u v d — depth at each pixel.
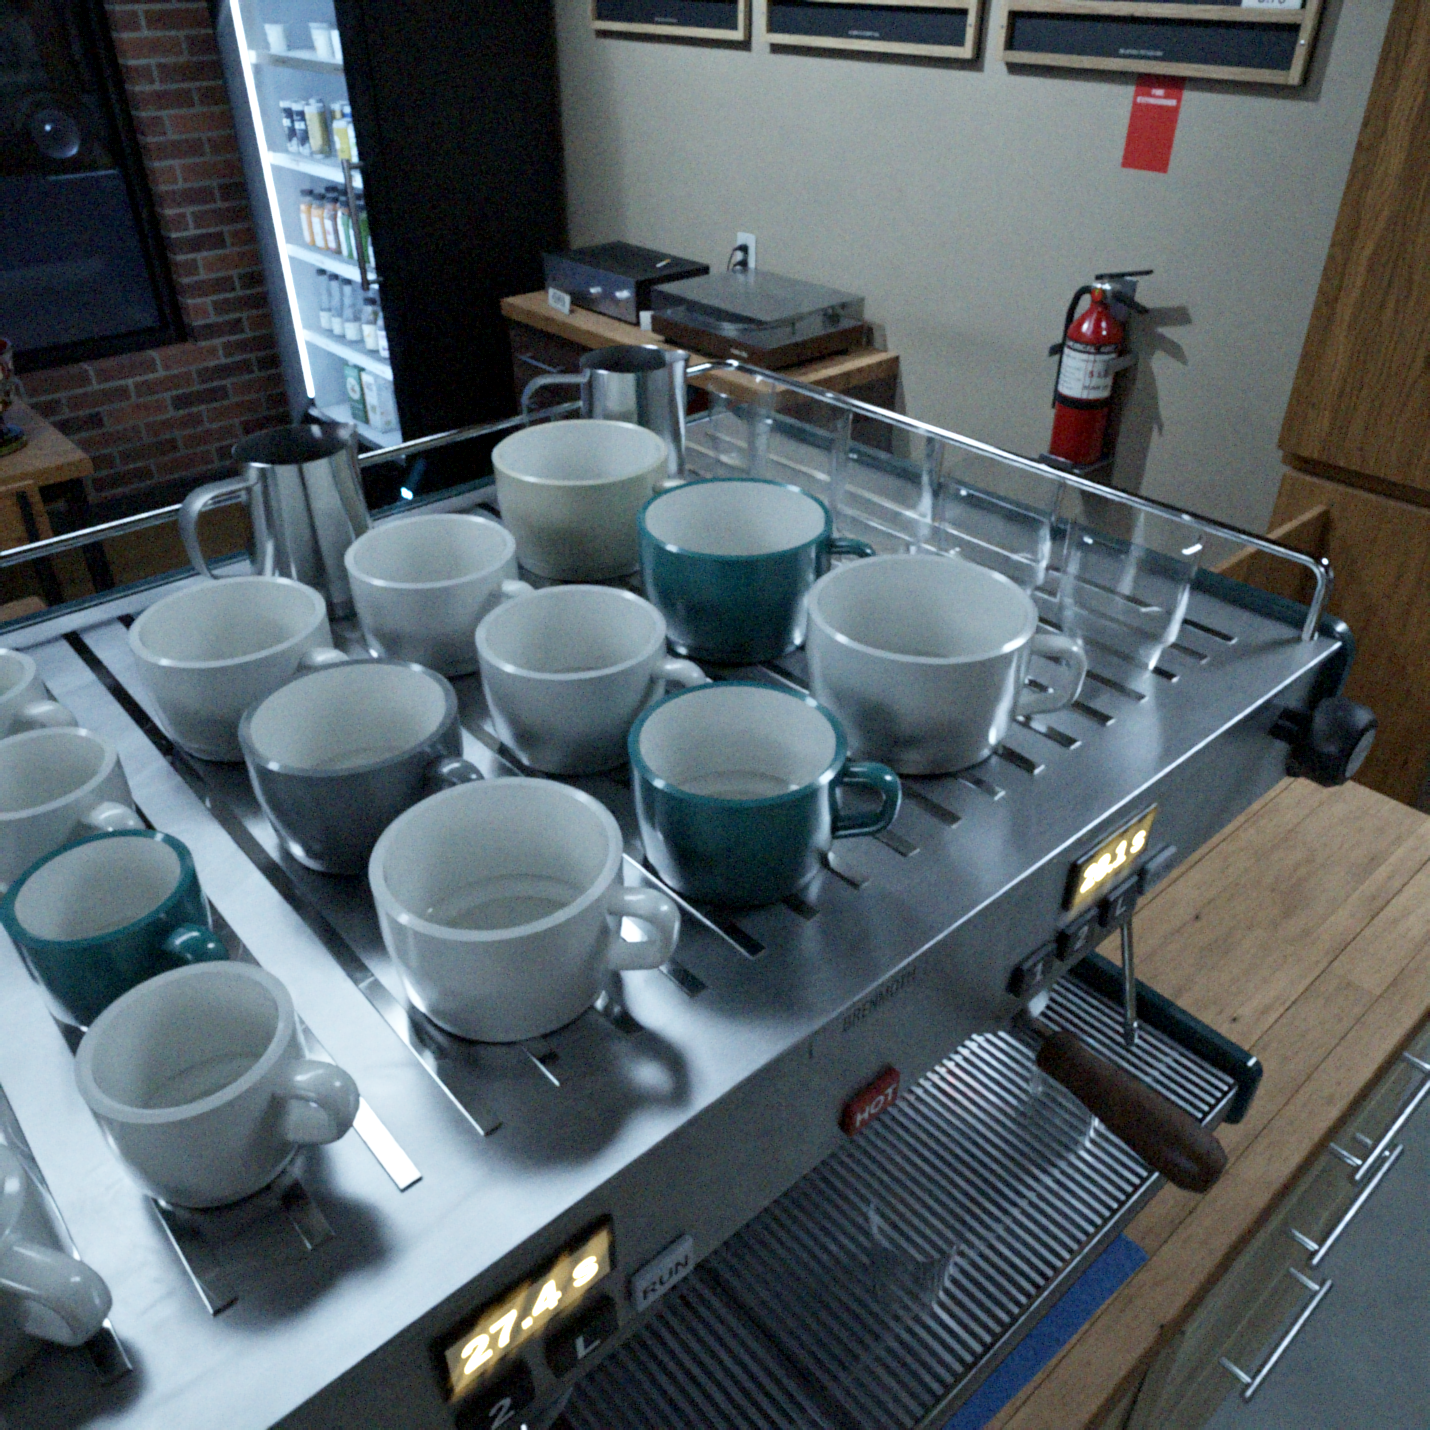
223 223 3.866
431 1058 0.406
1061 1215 0.761
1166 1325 0.803
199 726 0.534
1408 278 1.881
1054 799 0.529
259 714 0.489
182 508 0.614
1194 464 2.382
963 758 0.541
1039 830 0.510
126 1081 0.365
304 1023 0.420
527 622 0.574
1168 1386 1.096
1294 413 2.105
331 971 0.442
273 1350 0.324
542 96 3.370
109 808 0.450
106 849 0.429
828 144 2.776
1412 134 1.798
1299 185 2.042
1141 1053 0.832
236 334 4.043
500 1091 0.396
